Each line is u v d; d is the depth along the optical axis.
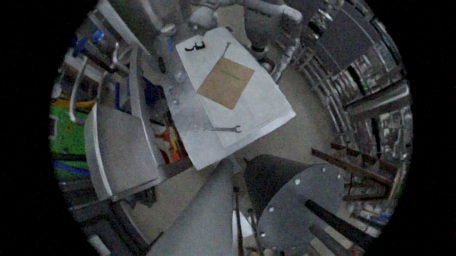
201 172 1.233
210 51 0.450
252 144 1.277
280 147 1.266
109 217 0.573
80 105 0.169
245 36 1.548
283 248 0.206
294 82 1.397
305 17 0.649
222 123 0.401
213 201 0.281
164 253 0.067
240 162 1.248
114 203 0.812
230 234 0.182
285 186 0.249
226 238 0.156
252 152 1.263
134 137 0.235
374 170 0.359
